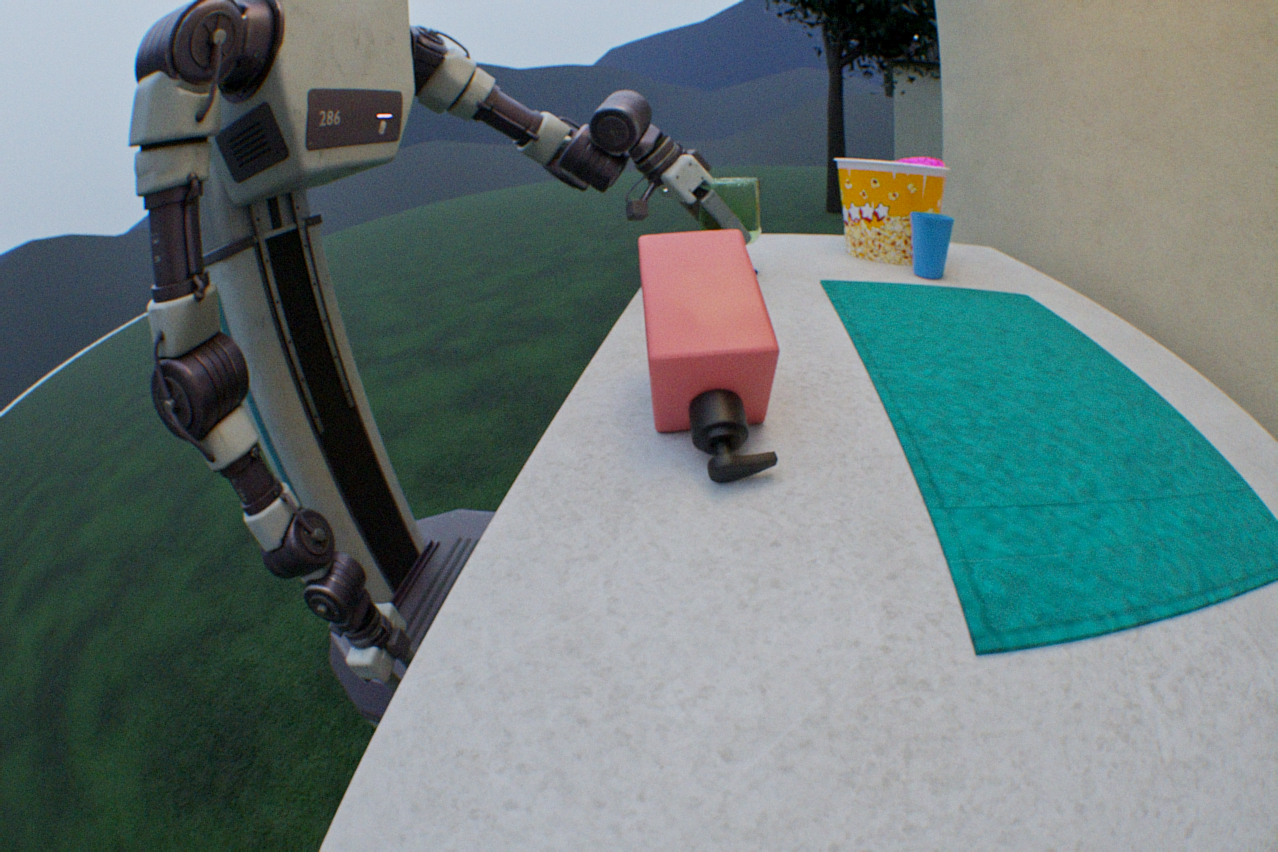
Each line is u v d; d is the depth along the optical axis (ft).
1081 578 0.586
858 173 2.355
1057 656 0.498
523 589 0.741
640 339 1.660
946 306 1.789
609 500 0.926
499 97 2.188
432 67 1.851
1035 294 2.028
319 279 2.001
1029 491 0.791
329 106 1.246
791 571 0.734
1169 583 0.508
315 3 0.985
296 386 1.903
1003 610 0.579
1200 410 0.958
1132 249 1.767
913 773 0.422
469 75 1.978
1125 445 0.861
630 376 1.404
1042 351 1.364
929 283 2.156
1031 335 1.493
